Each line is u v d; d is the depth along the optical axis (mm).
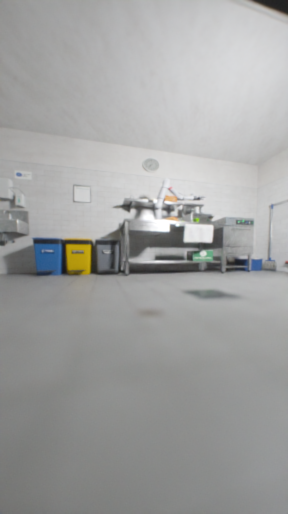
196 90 1734
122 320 614
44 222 2391
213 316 656
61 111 1985
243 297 954
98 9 1167
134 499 161
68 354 400
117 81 1645
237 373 335
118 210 2616
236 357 388
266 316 656
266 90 1733
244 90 1733
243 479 175
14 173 2283
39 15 1196
